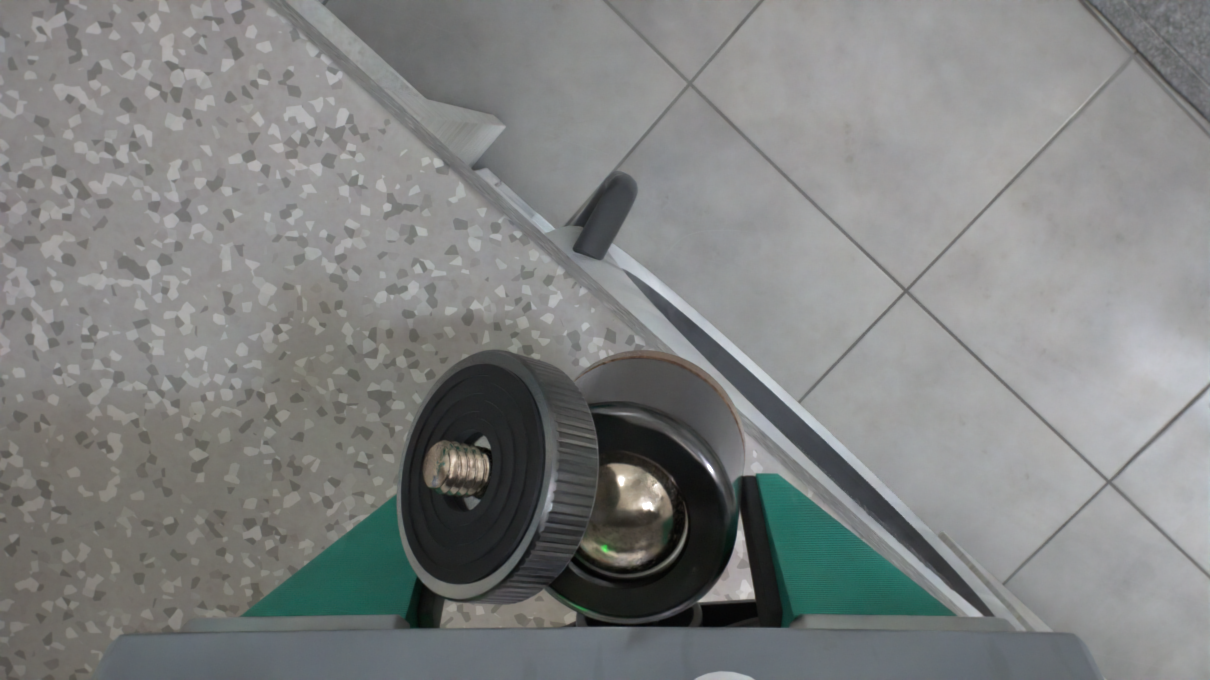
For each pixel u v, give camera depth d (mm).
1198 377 1161
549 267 206
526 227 217
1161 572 1209
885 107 1087
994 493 1182
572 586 138
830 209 1107
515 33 1057
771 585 135
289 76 197
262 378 209
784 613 130
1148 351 1153
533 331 209
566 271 208
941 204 1110
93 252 202
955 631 98
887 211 1110
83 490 212
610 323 209
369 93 200
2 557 214
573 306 208
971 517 1187
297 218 202
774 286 1123
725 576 221
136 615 218
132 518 214
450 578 119
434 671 93
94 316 205
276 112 198
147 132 198
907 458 1170
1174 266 1134
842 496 489
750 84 1076
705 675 92
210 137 198
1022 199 1112
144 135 198
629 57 1066
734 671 93
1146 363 1156
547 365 124
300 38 196
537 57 1063
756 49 1069
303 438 212
